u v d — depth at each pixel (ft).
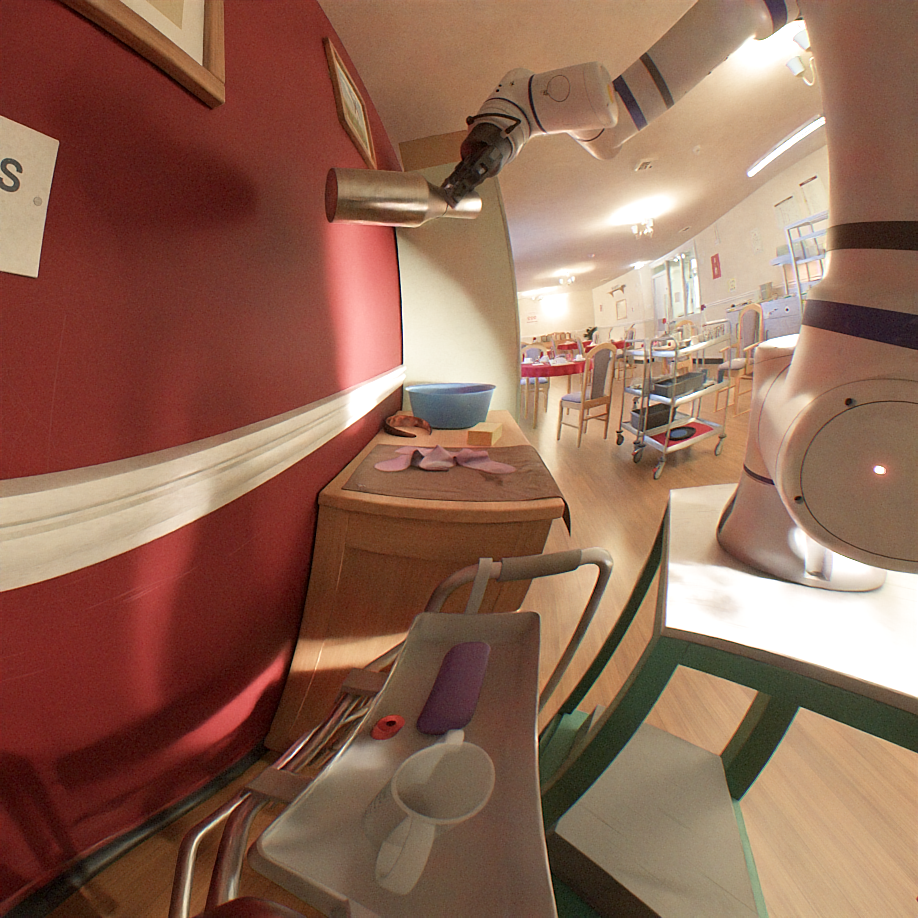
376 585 1.333
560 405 7.337
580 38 2.538
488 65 3.845
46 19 0.786
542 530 0.858
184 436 0.997
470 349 3.610
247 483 1.144
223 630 0.993
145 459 0.832
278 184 1.696
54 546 0.566
